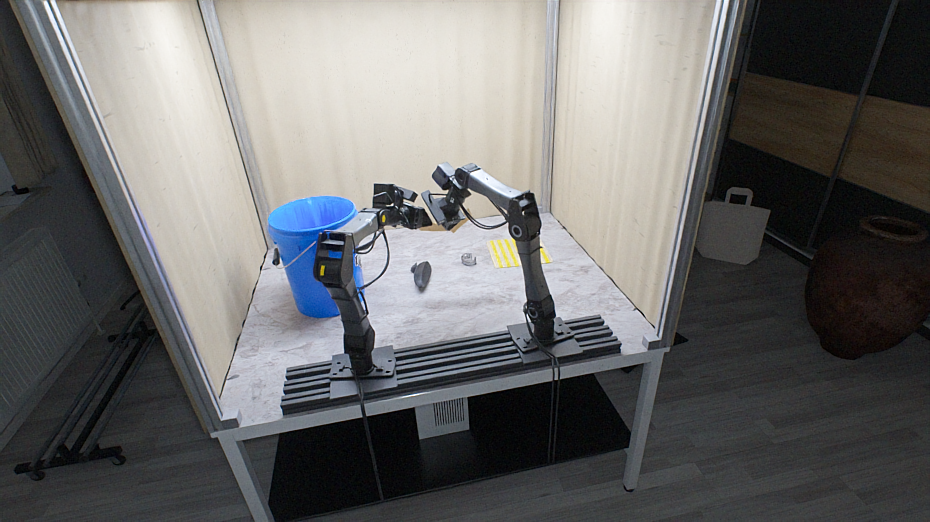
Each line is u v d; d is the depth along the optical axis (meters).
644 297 1.670
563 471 2.001
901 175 2.651
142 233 1.019
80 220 3.033
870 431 2.113
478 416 1.979
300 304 1.745
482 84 2.131
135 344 2.860
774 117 3.388
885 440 2.069
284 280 1.987
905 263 2.117
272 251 2.217
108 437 2.255
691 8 1.231
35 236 2.482
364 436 1.914
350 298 1.248
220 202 1.676
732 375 2.441
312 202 1.809
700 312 2.910
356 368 1.387
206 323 1.409
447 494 1.932
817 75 3.021
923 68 2.476
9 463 2.149
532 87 2.186
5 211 2.319
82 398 2.485
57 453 2.056
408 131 2.162
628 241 1.716
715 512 1.822
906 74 2.557
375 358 1.473
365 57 1.981
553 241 2.192
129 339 2.718
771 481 1.924
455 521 1.833
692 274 3.284
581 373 1.521
